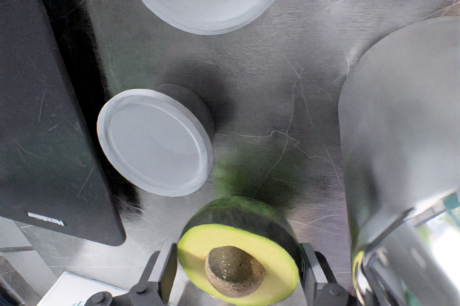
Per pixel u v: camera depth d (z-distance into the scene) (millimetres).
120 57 158
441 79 65
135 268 308
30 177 226
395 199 52
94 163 192
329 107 141
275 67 137
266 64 137
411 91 69
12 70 163
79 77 175
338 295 129
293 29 125
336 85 134
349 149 85
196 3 130
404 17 111
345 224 184
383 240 50
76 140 183
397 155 58
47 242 335
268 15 124
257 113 154
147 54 152
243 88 148
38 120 182
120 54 157
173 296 323
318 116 145
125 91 171
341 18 117
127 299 136
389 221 50
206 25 135
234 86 149
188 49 144
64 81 157
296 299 253
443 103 58
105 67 165
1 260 400
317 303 125
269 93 146
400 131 62
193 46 142
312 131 151
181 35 141
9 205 266
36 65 156
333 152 155
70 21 154
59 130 182
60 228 264
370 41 119
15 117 187
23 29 144
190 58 147
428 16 109
